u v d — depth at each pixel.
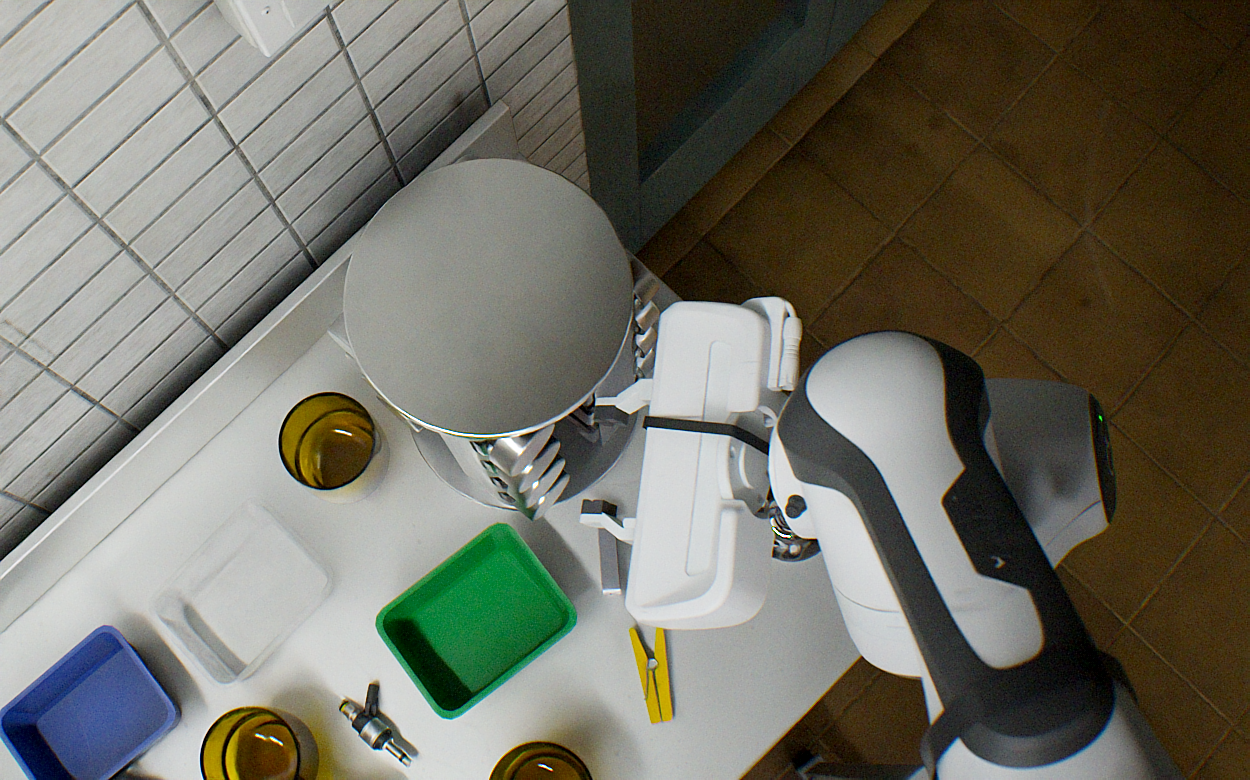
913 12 2.097
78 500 1.091
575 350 0.869
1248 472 1.732
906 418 0.593
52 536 1.092
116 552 1.161
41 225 0.854
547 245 0.900
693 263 2.027
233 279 1.082
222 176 0.965
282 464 1.160
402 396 0.883
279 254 1.108
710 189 2.064
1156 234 1.884
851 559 0.634
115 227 0.914
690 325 0.862
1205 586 1.693
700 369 0.845
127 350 1.041
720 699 1.014
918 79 2.055
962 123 2.014
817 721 1.752
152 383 1.107
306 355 1.192
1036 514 0.647
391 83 1.043
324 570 1.119
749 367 0.823
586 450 1.098
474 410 0.869
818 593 1.027
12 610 1.138
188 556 1.147
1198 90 1.946
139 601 1.141
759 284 1.994
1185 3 2.000
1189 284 1.846
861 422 0.604
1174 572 1.710
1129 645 1.690
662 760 1.006
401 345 0.896
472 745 1.041
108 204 0.890
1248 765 1.593
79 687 1.123
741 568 0.779
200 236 1.001
